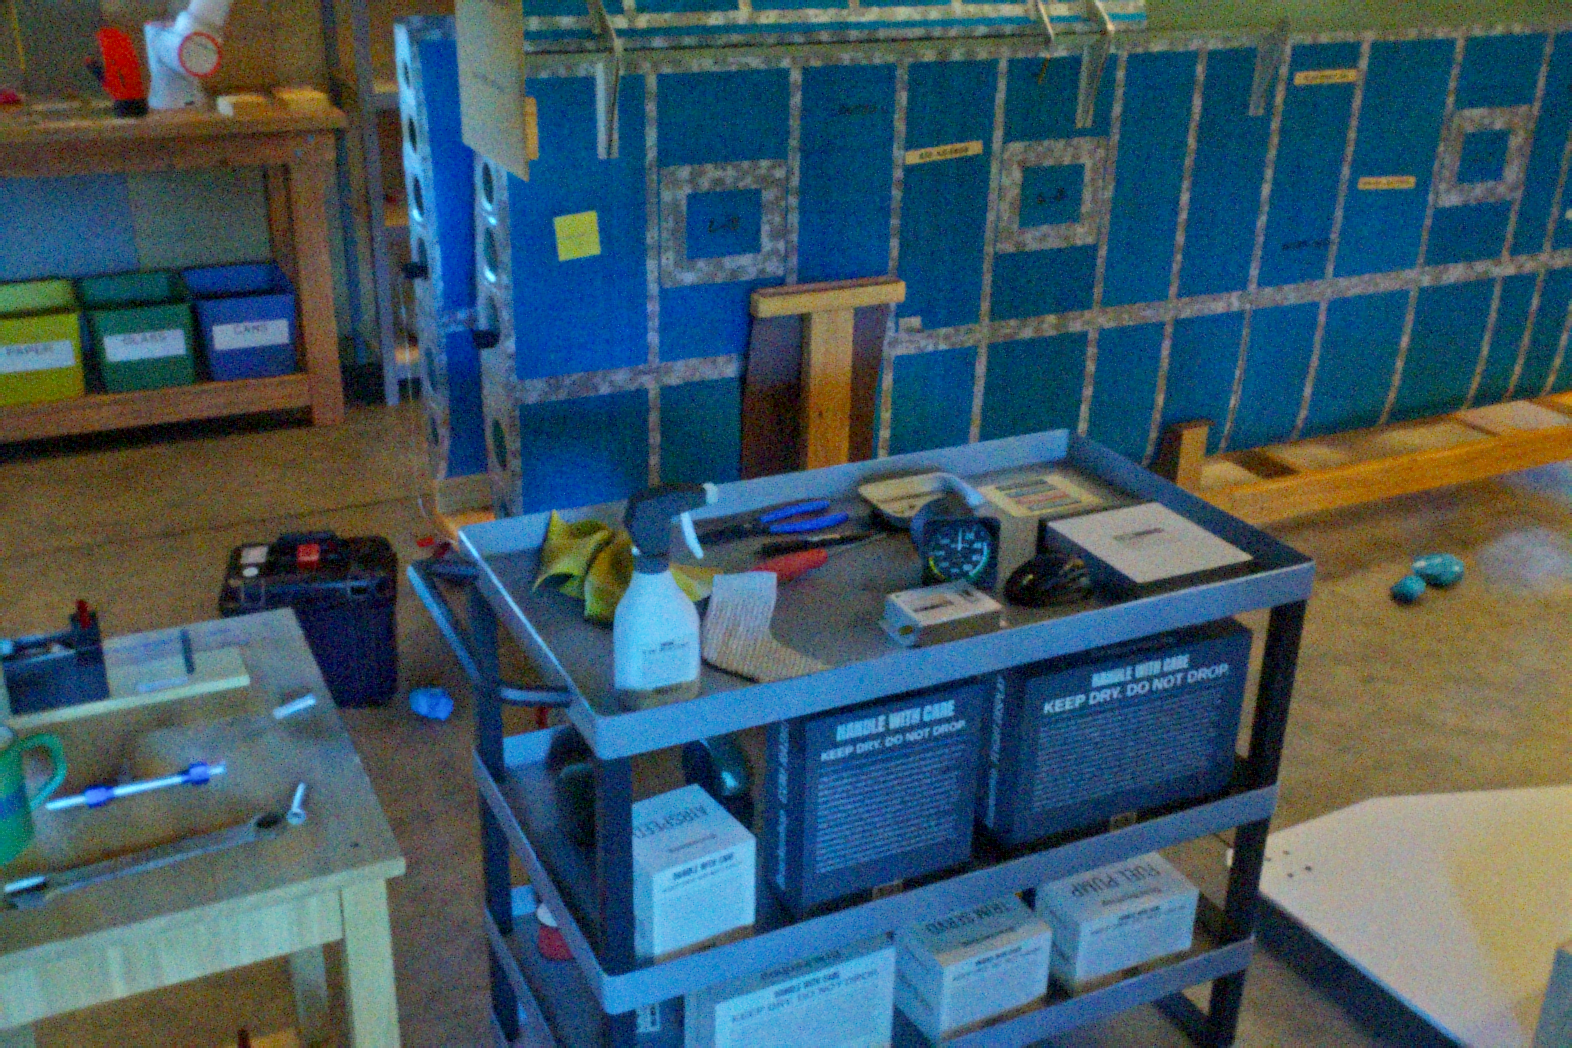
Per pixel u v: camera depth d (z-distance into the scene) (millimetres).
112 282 4591
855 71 2873
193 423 4623
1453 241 3715
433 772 2922
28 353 4216
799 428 3091
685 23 2720
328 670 3089
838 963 1700
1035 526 1909
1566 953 2107
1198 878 2668
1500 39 3547
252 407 4511
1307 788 2933
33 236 4617
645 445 2961
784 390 3036
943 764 1638
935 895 1655
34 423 4269
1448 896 2506
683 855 1536
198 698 1569
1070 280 3261
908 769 1619
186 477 4235
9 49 4420
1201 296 3434
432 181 3116
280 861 1323
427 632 3436
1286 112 3352
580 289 2789
